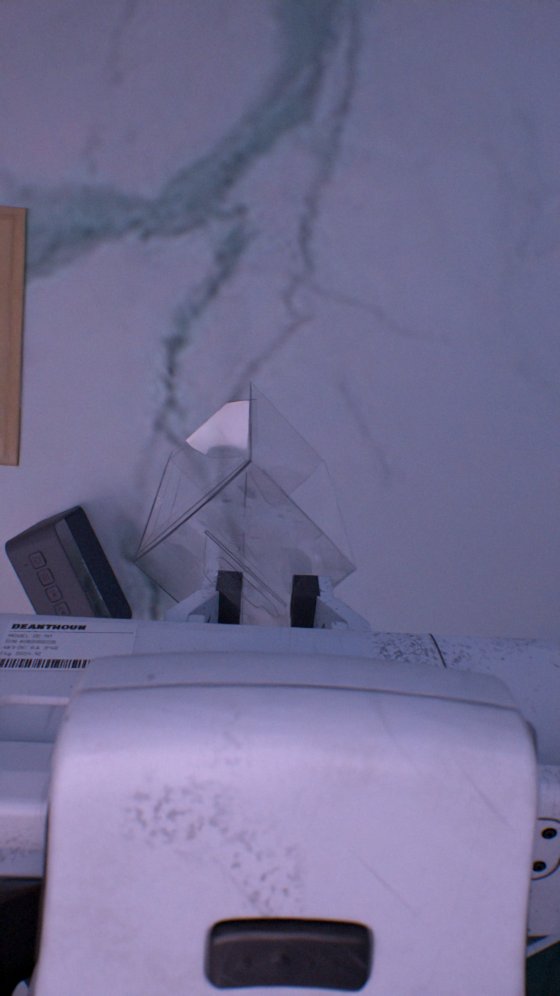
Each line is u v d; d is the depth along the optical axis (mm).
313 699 90
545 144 582
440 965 92
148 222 561
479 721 91
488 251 589
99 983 90
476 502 617
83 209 556
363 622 239
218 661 96
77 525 548
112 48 542
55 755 87
